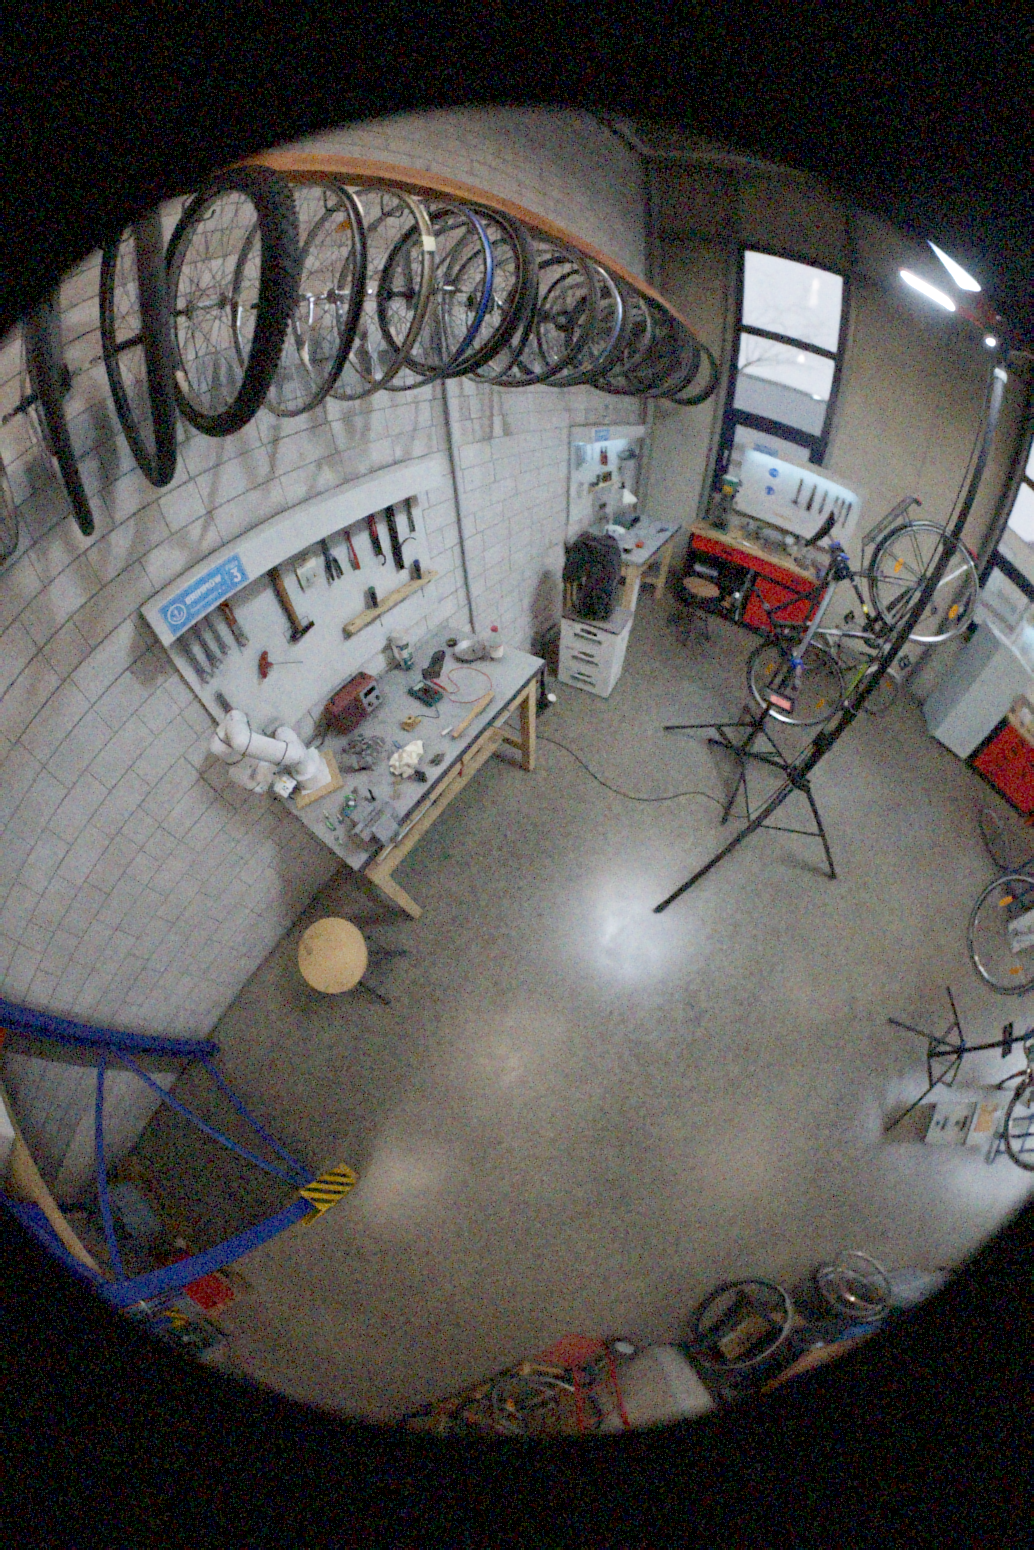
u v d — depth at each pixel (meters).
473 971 1.754
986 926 1.331
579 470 2.167
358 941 1.400
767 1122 1.125
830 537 1.252
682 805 2.236
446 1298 0.595
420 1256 0.792
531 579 2.449
